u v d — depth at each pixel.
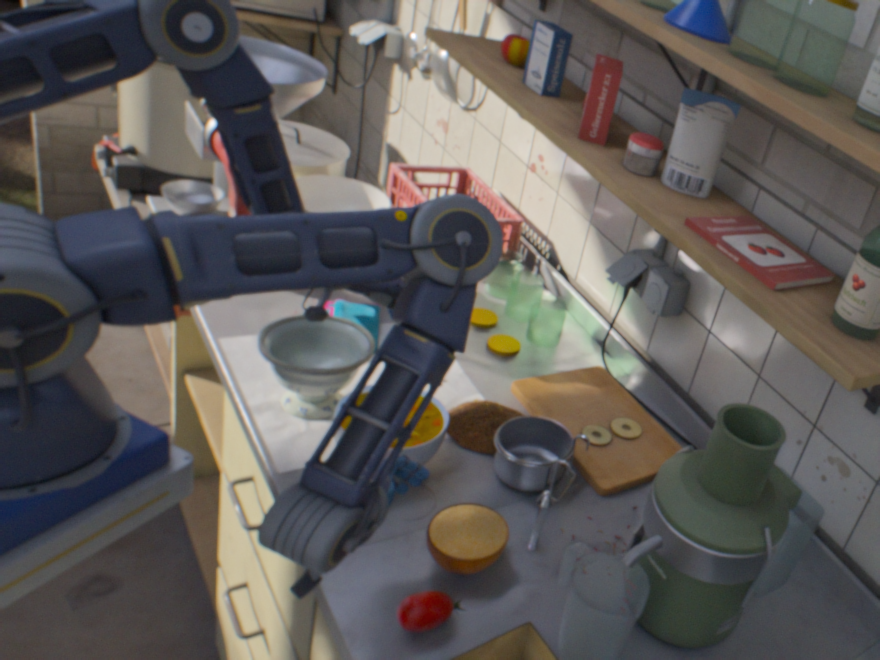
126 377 2.334
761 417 1.072
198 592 1.846
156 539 1.925
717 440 1.014
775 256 1.218
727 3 1.412
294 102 1.350
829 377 1.312
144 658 1.681
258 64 1.439
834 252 1.280
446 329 0.828
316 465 0.774
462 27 2.013
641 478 1.360
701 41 1.193
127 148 2.183
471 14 2.061
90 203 2.799
